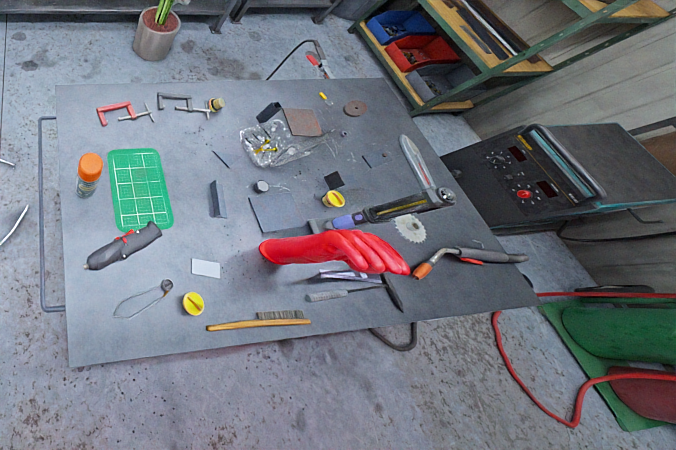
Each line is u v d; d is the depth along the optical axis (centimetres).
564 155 132.4
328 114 119.1
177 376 145.7
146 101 114.8
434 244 96.9
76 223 90.7
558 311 173.3
